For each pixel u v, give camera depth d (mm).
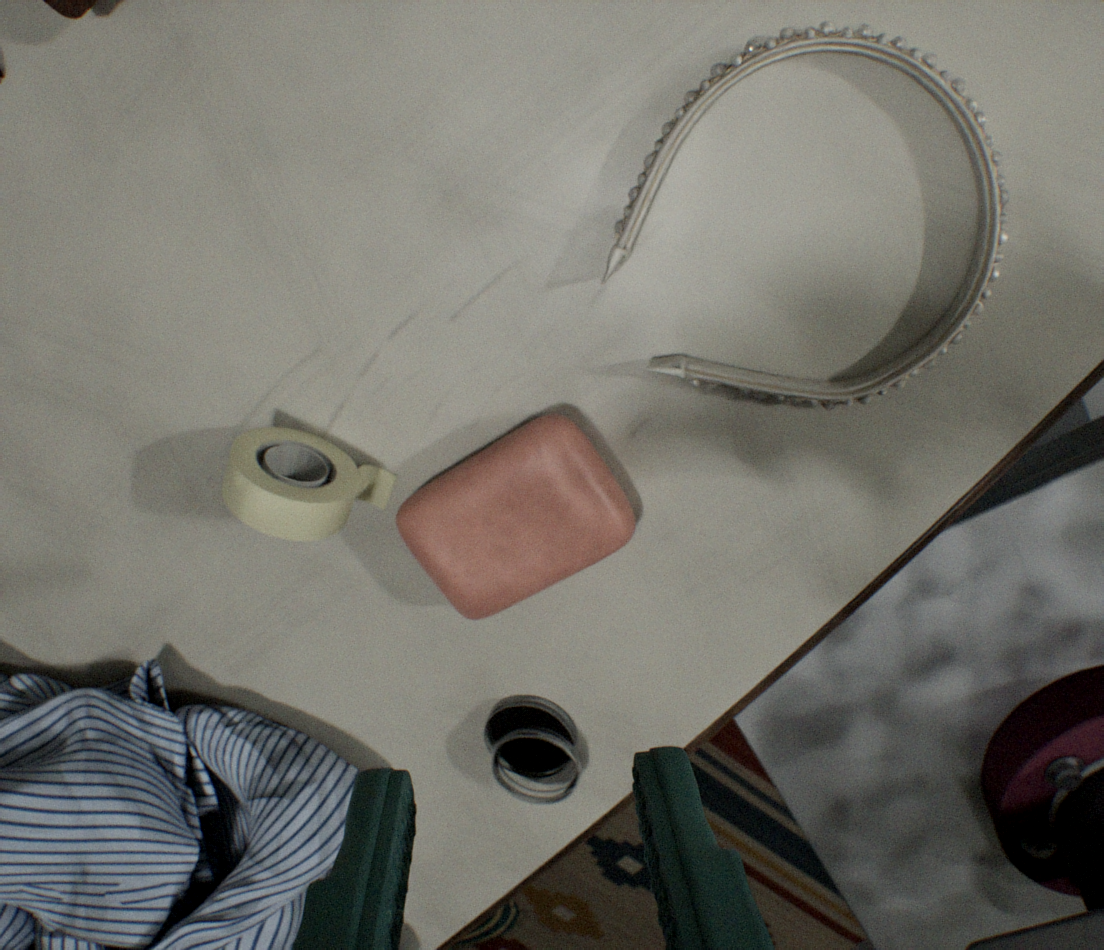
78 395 376
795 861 1366
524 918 1556
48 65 314
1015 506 462
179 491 386
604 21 272
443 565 338
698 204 291
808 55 264
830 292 294
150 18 299
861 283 291
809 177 280
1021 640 494
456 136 297
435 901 471
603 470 321
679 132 271
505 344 326
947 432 306
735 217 290
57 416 384
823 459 320
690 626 361
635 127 285
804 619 349
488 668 391
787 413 315
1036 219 270
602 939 1540
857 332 298
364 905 132
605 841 1427
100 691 413
